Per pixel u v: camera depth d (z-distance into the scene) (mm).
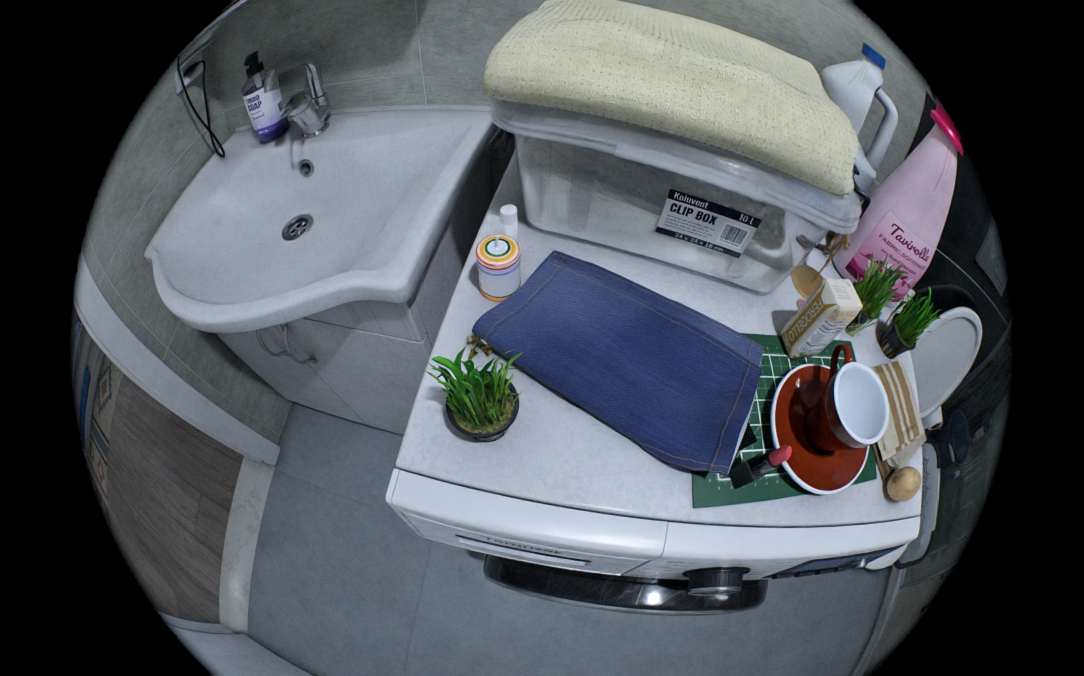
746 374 375
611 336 394
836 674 715
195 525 961
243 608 844
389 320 538
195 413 735
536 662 892
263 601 883
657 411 349
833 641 825
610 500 327
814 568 345
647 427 339
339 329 594
